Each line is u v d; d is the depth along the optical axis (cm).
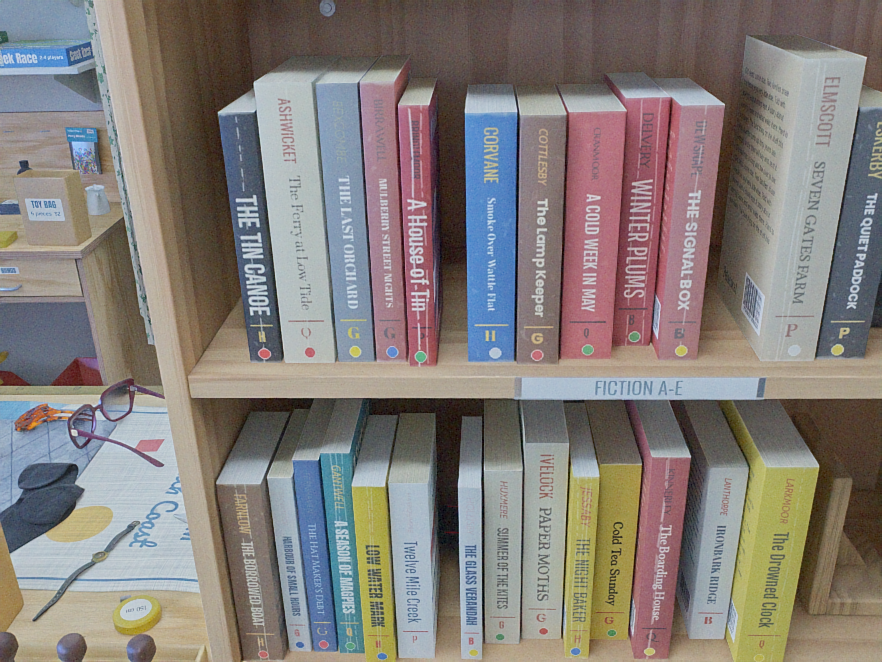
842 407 90.4
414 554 69.4
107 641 95.9
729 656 73.4
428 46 77.2
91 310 257.5
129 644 85.1
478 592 70.7
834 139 54.5
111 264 270.4
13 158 286.6
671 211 57.2
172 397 61.8
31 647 92.5
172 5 58.6
